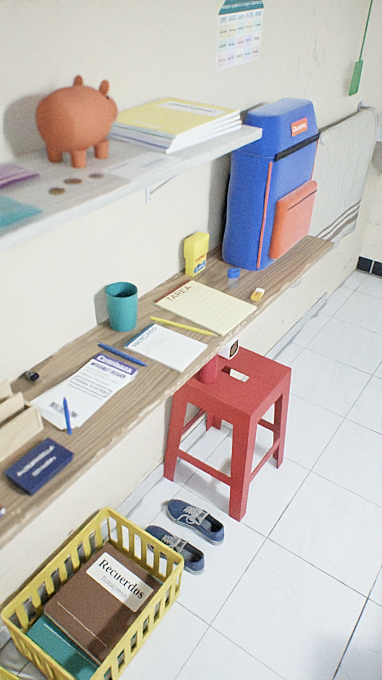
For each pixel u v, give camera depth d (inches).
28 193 28.89
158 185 47.67
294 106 52.34
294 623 56.95
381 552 64.19
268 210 52.77
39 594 56.20
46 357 43.56
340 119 79.42
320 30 63.11
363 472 74.09
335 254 104.23
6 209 25.62
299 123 51.94
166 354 44.06
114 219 44.31
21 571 52.24
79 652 51.80
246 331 79.29
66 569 59.15
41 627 53.55
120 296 47.35
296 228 57.08
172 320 48.62
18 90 32.30
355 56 75.22
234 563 62.28
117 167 32.66
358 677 52.91
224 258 57.90
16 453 35.24
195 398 61.31
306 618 57.43
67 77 34.98
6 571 50.09
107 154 34.17
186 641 55.03
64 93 30.56
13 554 50.02
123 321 45.97
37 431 36.66
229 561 62.46
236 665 53.36
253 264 56.17
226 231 56.34
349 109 81.04
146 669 52.74
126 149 35.89
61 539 56.42
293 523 66.99
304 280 93.76
